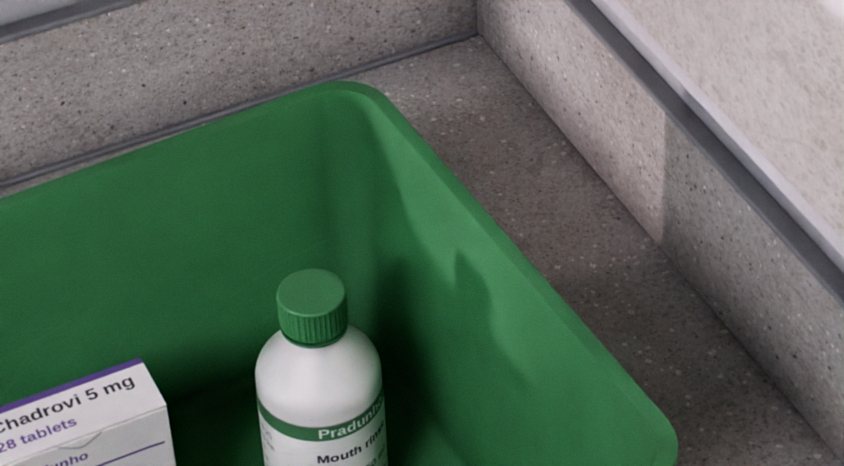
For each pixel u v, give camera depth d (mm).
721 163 1116
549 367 970
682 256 1195
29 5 1224
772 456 1105
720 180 1121
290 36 1308
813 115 956
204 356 1125
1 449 958
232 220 1082
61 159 1288
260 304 1124
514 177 1270
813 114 956
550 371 970
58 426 968
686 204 1168
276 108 1056
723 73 1023
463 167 1278
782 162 997
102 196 1032
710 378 1146
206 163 1052
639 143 1199
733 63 1010
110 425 967
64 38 1235
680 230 1186
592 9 1217
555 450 993
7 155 1268
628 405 910
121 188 1035
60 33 1231
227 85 1310
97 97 1272
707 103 1052
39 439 962
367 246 1122
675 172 1168
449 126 1306
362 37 1335
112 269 1061
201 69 1293
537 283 960
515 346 997
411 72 1346
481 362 1039
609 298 1193
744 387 1141
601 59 1209
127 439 977
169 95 1295
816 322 1073
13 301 1042
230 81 1309
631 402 906
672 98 1157
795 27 946
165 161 1039
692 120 1143
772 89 983
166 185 1048
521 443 1027
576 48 1236
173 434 1125
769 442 1112
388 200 1081
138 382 986
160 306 1090
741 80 1008
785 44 959
